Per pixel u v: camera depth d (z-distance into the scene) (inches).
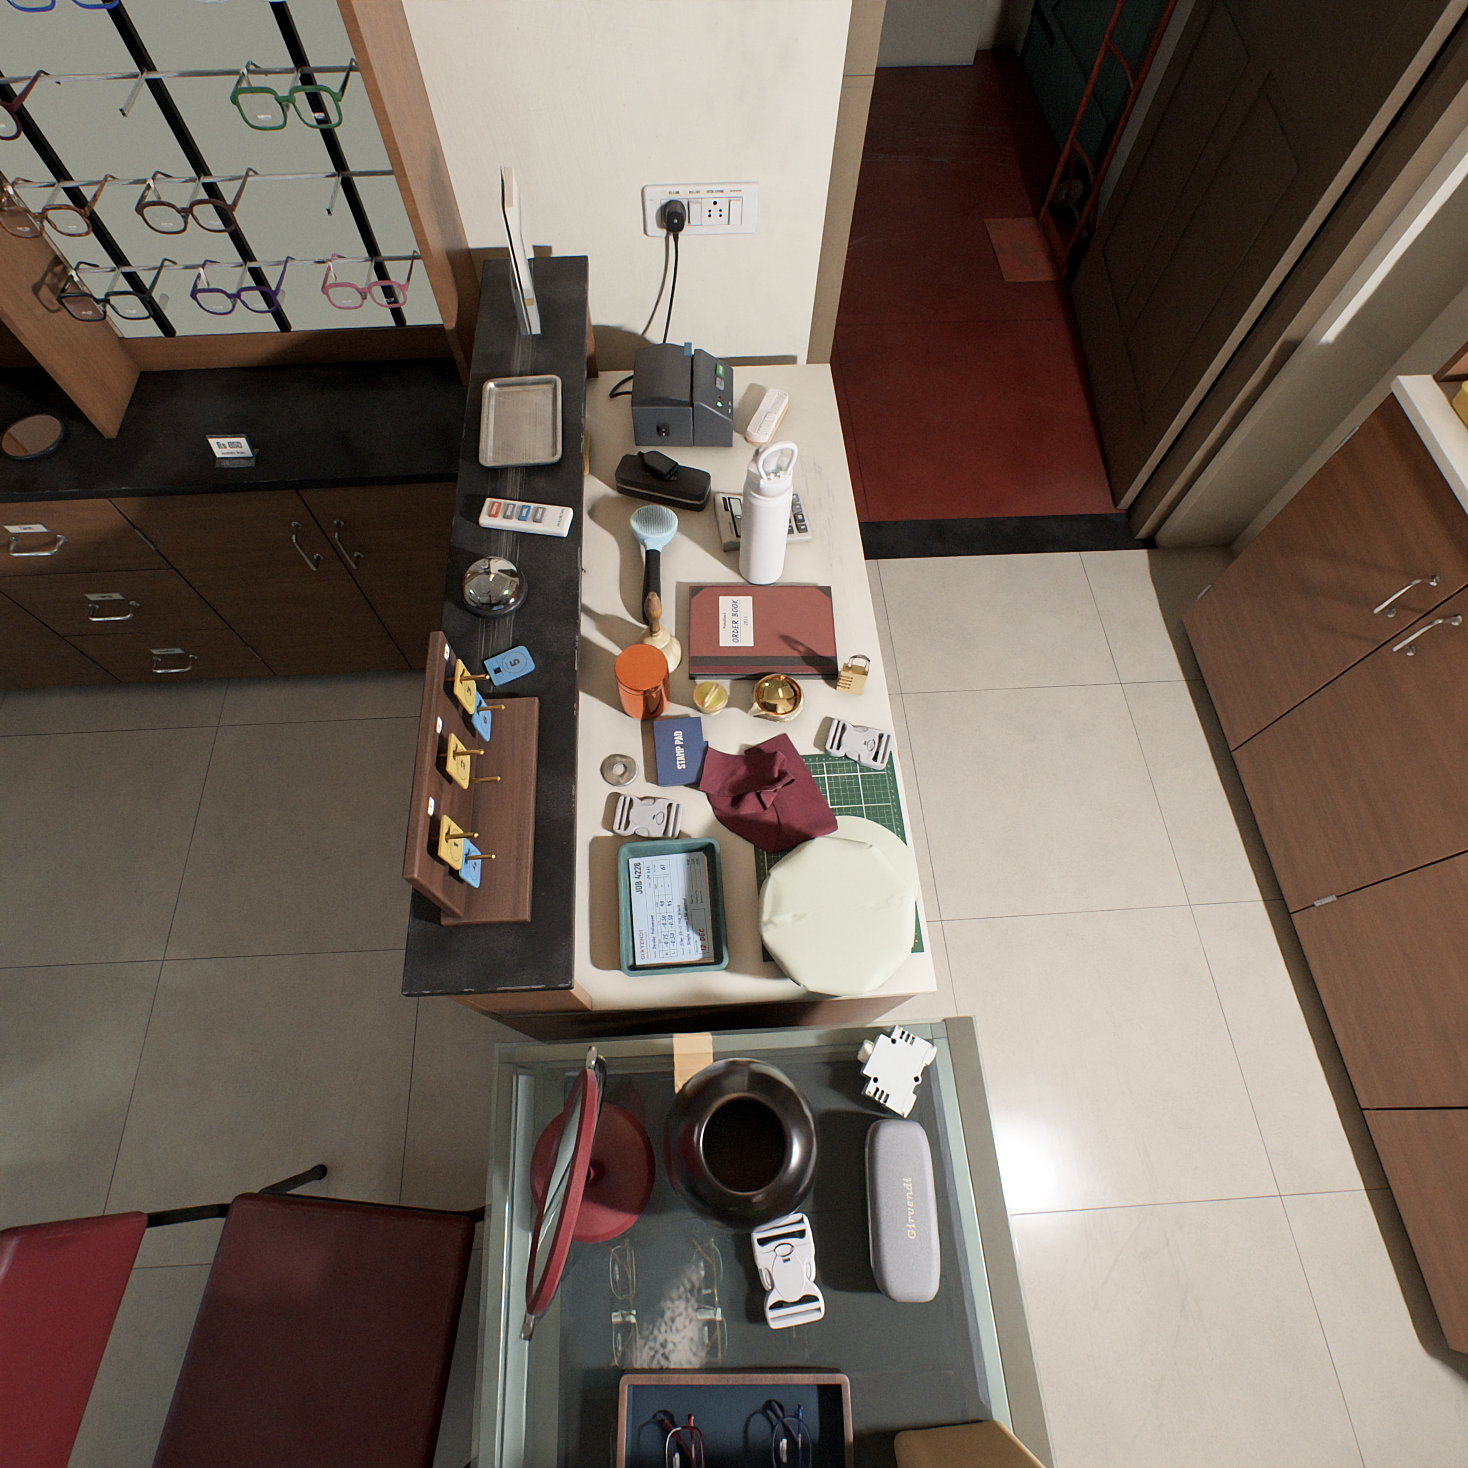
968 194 122.33
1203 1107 66.44
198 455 57.52
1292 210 65.59
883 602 88.83
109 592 67.28
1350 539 61.99
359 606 71.11
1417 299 64.12
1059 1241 62.25
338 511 60.19
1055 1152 65.00
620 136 50.52
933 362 105.76
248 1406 44.15
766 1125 33.89
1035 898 74.30
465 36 45.40
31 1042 68.63
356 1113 66.28
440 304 50.30
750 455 58.45
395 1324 45.82
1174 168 85.37
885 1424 36.11
